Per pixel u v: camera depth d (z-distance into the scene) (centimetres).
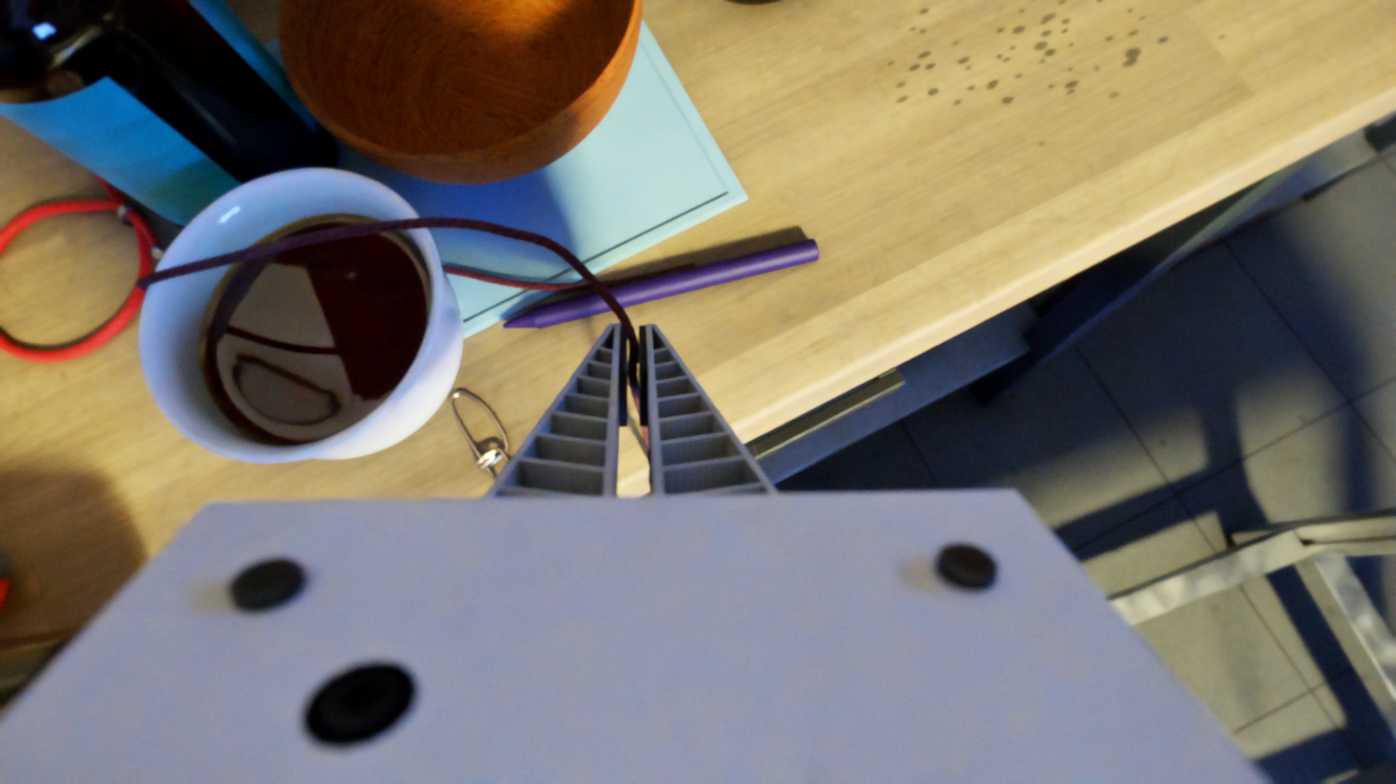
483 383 25.1
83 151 20.4
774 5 28.2
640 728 5.4
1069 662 6.1
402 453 24.7
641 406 17.6
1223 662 96.3
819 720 5.5
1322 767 92.7
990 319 86.9
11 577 24.5
